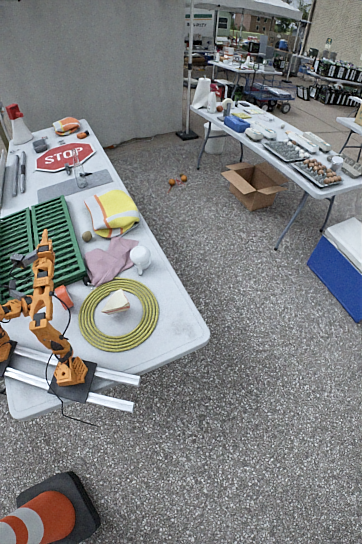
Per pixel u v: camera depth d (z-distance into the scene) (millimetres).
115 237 1137
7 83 1965
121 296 848
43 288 669
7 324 869
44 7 1596
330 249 1769
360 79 5318
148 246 1130
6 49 1721
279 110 4716
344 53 7445
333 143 3846
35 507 764
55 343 673
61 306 932
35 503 797
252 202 2381
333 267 1798
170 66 2630
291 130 2114
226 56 4614
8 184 1451
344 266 1694
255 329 1713
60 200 1258
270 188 2291
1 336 725
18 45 1735
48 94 2276
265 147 1814
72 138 1850
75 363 751
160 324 908
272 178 2407
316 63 5103
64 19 1757
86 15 1834
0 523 574
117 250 1092
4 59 1782
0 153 3320
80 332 873
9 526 581
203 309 1797
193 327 906
